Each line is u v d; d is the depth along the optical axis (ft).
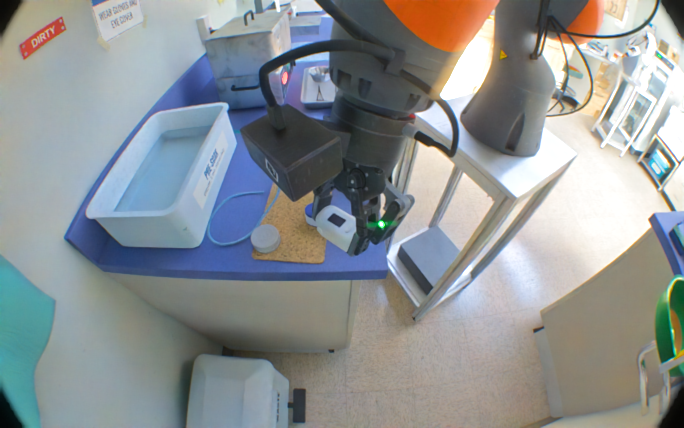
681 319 0.990
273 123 0.575
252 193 1.767
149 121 1.786
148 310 1.979
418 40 0.465
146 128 1.753
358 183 0.809
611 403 1.736
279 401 2.616
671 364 0.668
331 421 3.116
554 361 3.096
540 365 3.378
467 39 0.492
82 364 1.113
